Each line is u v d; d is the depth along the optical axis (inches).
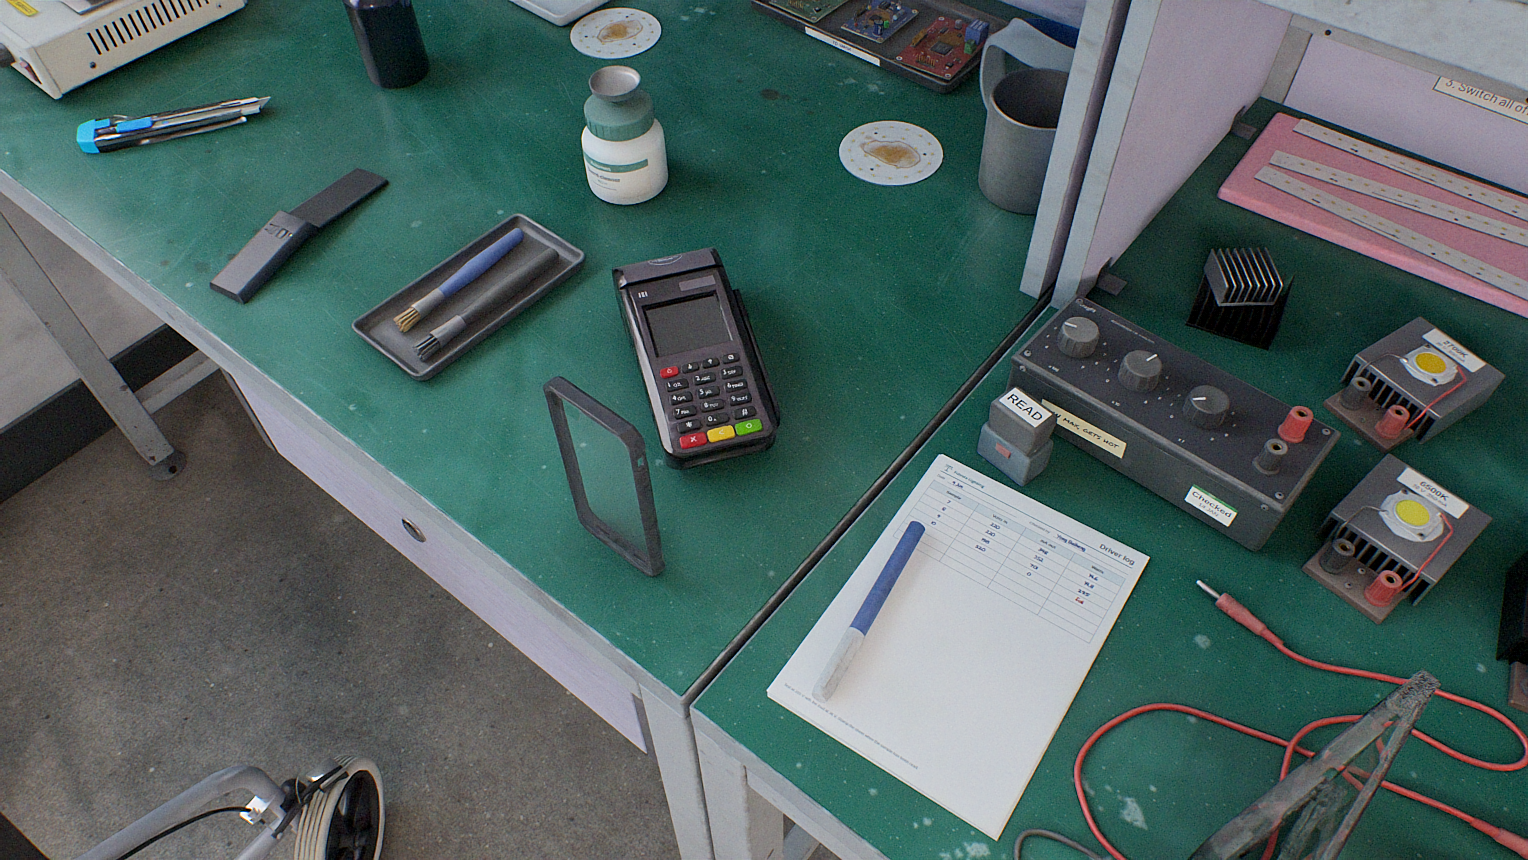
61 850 54.27
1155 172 31.87
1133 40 25.31
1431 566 25.22
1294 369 30.60
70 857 54.04
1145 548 27.04
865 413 29.98
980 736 24.02
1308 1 22.28
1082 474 28.50
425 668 60.04
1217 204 35.09
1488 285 31.83
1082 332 27.88
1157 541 27.16
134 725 58.35
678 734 26.86
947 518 27.65
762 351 31.53
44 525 66.70
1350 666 24.93
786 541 27.42
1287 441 26.29
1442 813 22.80
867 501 28.57
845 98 39.20
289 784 47.03
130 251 34.93
